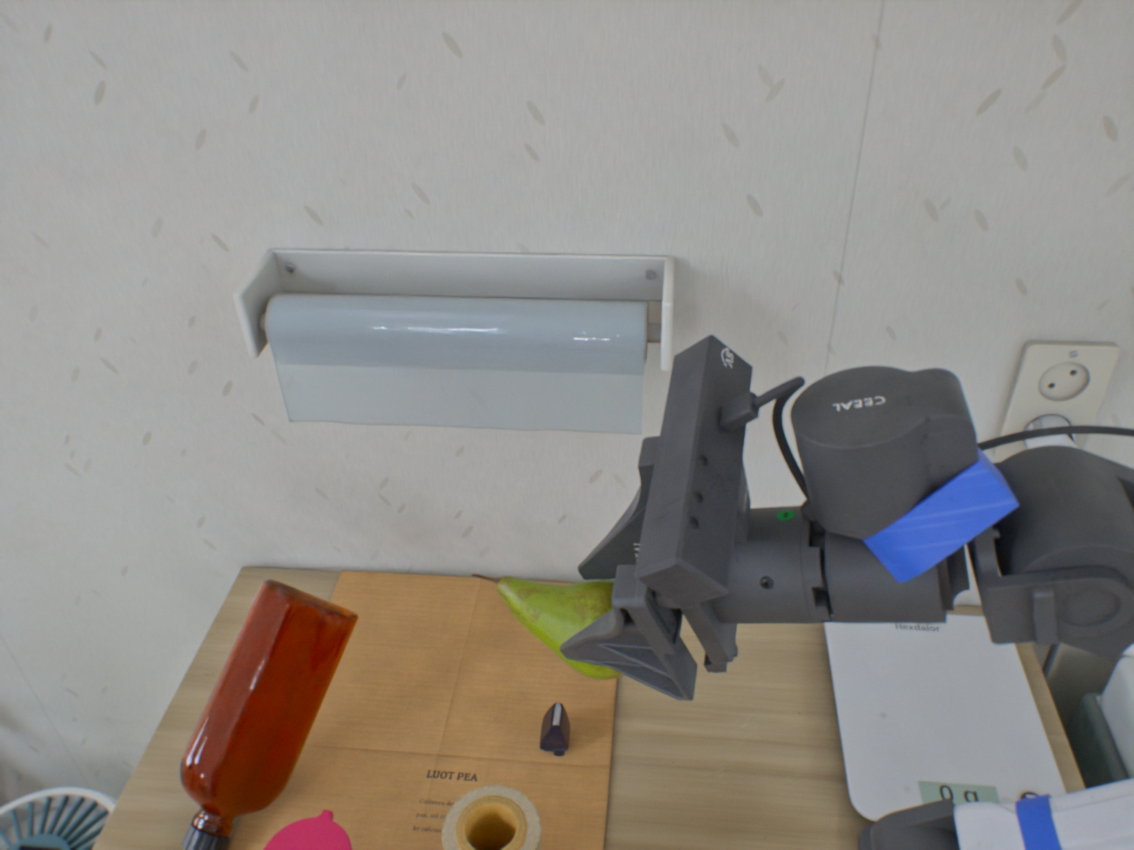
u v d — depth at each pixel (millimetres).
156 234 790
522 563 978
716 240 740
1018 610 394
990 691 828
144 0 676
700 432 401
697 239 741
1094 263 718
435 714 845
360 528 973
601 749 810
